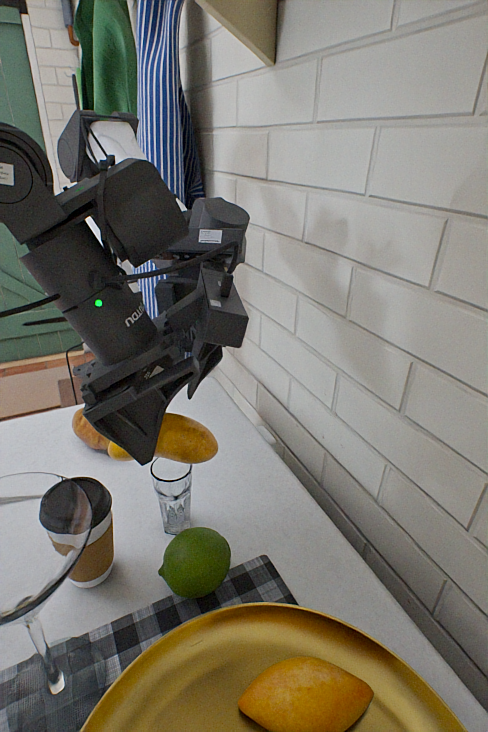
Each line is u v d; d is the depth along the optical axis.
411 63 0.381
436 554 0.474
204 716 0.322
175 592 0.387
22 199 0.255
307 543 0.467
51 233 0.293
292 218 0.609
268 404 0.812
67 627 0.385
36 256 0.290
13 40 1.927
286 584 0.424
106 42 1.038
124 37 1.017
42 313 2.511
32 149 0.251
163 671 0.343
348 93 0.459
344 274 0.526
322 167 0.525
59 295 0.305
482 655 0.442
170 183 0.818
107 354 0.330
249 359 0.854
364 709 0.316
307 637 0.367
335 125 0.488
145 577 0.430
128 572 0.435
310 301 0.608
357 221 0.486
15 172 0.247
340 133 0.483
